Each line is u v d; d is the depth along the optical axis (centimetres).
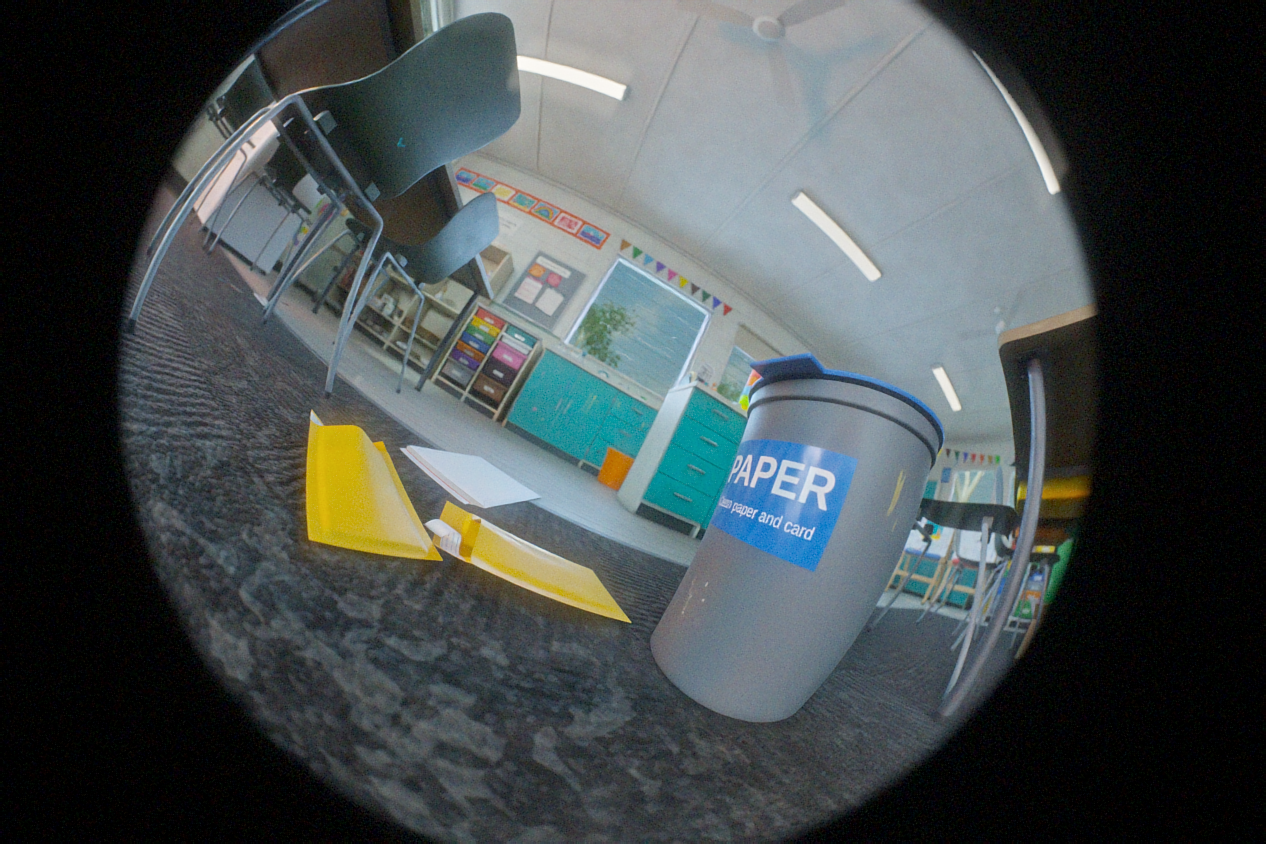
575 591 33.5
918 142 87.3
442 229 78.4
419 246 76.4
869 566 18.0
